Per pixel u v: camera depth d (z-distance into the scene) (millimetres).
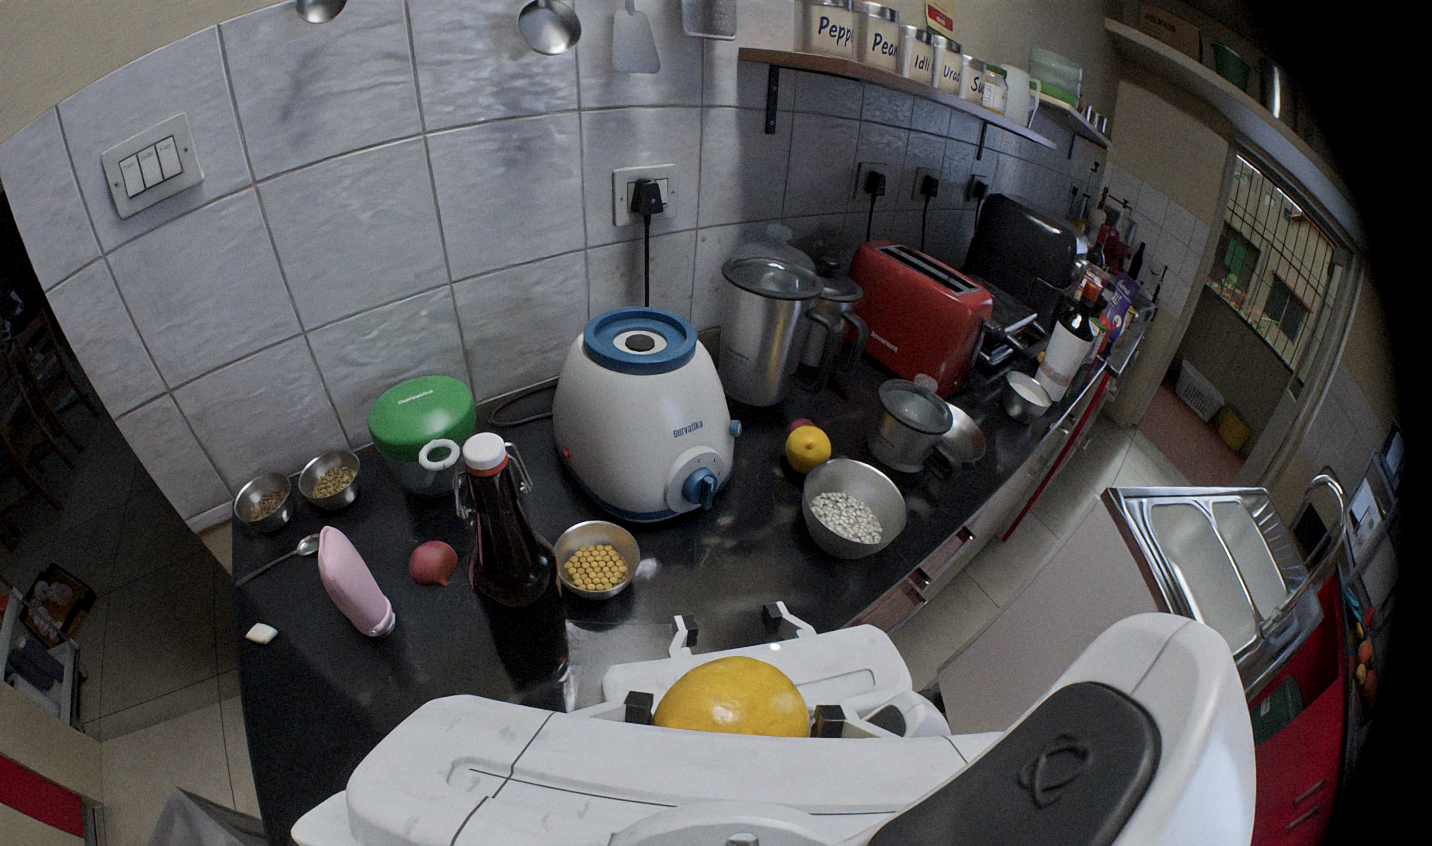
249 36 313
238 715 1236
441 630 508
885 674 270
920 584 616
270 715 436
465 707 151
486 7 402
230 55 316
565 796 110
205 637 1421
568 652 486
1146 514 526
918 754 109
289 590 546
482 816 95
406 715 443
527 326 724
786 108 640
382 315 609
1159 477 1612
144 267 410
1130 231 1296
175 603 1514
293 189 453
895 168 820
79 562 1649
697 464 532
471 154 523
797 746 125
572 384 560
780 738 132
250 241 465
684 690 176
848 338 834
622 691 192
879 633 301
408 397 589
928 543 539
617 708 176
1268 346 1118
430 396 588
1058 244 703
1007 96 612
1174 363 2265
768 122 643
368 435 714
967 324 617
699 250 767
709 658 304
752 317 592
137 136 311
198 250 437
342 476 649
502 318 696
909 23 577
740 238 786
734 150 664
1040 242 741
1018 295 857
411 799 99
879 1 531
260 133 393
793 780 108
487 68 457
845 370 709
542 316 724
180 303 461
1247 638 307
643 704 179
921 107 730
